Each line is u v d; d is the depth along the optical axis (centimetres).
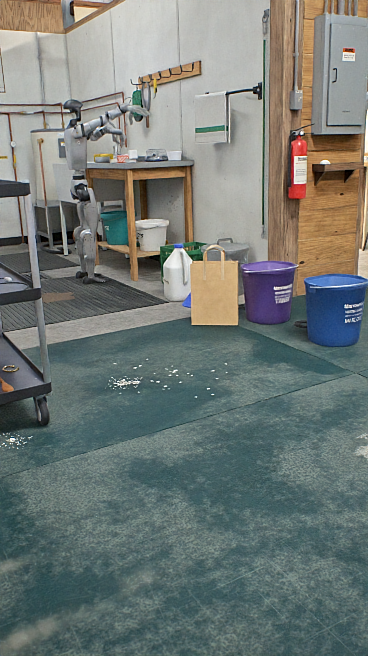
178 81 440.6
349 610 123.0
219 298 320.6
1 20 587.3
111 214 477.8
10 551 145.1
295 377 248.1
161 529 151.5
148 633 119.0
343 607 123.9
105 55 544.6
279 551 141.7
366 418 208.8
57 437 202.8
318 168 358.0
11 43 596.6
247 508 159.1
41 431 207.6
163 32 447.6
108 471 180.0
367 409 215.9
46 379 205.7
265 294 317.5
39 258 553.2
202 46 405.9
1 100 604.7
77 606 126.7
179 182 466.4
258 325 322.6
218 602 126.4
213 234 436.0
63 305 376.7
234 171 398.8
